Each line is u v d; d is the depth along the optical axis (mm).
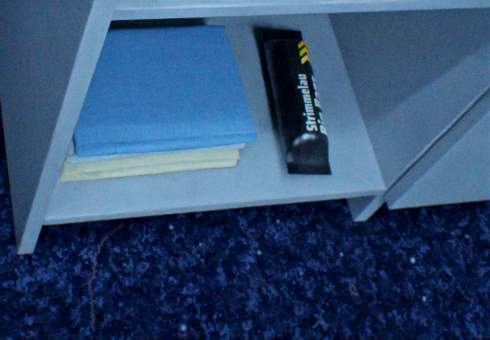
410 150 1063
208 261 1126
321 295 1131
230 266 1128
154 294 1090
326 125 1148
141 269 1104
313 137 1075
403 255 1183
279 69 1128
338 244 1173
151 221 1139
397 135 1088
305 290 1131
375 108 1134
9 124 1114
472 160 1030
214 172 1082
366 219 1196
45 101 884
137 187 1052
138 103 1029
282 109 1105
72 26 759
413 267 1176
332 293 1135
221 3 762
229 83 1070
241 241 1149
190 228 1145
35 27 925
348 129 1152
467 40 957
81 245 1105
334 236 1178
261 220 1170
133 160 1042
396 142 1091
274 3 773
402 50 1073
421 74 1038
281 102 1110
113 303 1075
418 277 1170
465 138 974
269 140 1120
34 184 956
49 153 880
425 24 1028
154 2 749
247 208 1175
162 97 1042
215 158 1061
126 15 747
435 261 1187
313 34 1221
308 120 1084
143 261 1110
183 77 1061
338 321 1117
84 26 718
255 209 1176
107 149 1004
